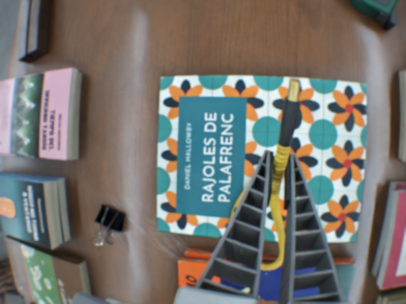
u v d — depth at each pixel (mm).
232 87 335
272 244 352
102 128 393
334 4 318
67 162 410
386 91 311
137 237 390
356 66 319
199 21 358
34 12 379
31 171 430
